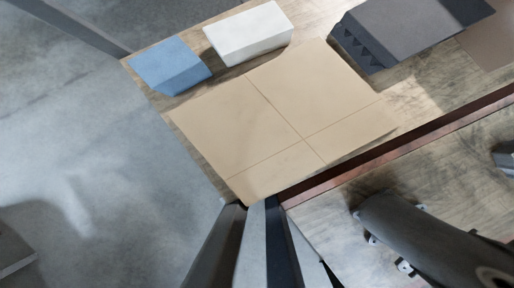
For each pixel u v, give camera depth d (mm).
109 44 275
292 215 356
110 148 517
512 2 299
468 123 364
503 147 350
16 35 552
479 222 347
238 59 282
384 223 290
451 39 296
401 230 262
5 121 531
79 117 527
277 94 263
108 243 496
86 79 536
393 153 363
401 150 363
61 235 500
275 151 257
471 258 188
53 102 532
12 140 526
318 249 349
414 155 360
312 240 351
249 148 258
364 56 273
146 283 485
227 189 285
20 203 510
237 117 262
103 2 554
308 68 266
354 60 297
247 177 255
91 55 541
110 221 500
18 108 533
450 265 194
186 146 292
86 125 524
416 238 240
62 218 504
